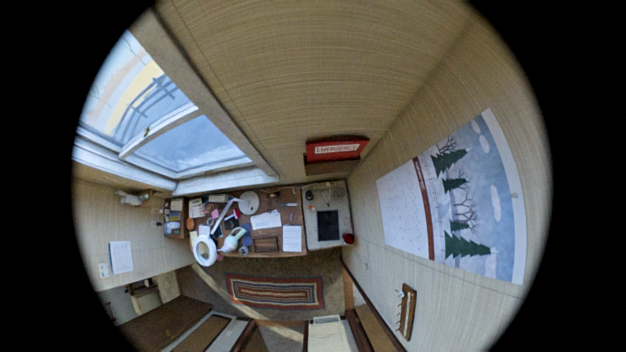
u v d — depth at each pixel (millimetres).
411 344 208
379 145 502
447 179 206
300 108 301
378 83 228
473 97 105
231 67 158
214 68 147
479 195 129
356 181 846
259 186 1018
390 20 92
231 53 133
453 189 191
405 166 354
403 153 361
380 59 169
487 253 98
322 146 450
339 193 1042
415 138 295
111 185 341
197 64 126
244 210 970
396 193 417
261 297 1428
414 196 325
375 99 278
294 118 336
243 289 1447
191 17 52
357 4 78
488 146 102
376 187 580
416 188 314
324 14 98
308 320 1341
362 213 788
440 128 205
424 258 275
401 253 392
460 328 89
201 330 817
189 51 98
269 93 240
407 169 346
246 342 1003
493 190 101
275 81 213
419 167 294
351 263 1101
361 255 832
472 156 138
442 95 171
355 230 950
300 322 1332
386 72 196
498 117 72
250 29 105
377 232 593
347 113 334
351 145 460
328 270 1538
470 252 136
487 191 113
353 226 996
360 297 1428
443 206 220
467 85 106
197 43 93
